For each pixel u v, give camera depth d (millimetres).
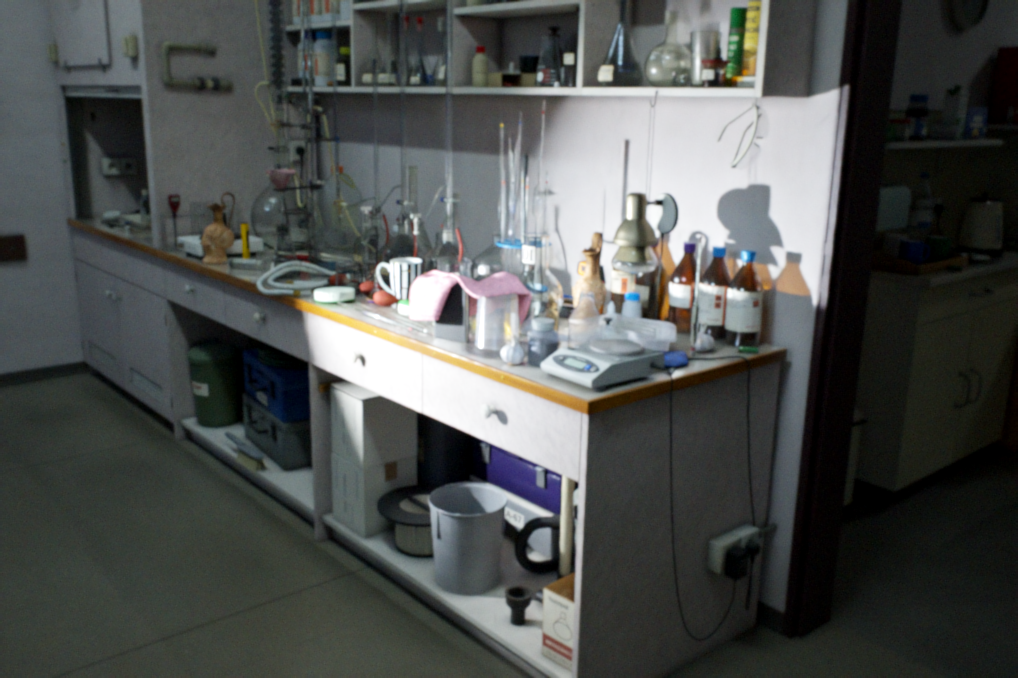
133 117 4702
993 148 4164
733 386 2318
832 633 2594
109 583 2783
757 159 2433
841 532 3210
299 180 3849
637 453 2123
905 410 3284
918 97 3406
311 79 3199
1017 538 3191
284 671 2374
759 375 2383
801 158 2336
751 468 2447
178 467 3656
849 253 2322
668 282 2723
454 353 2303
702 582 2405
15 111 4424
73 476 3551
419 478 3066
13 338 4619
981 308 3529
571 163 2954
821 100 2271
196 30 3665
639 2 2653
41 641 2483
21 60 4397
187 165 3749
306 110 3215
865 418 3403
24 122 4458
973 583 2882
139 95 3718
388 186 3764
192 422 3896
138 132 4733
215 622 2588
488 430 2263
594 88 2563
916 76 3598
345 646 2487
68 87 4391
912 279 3193
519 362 2198
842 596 2791
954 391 3519
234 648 2468
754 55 2258
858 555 3048
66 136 4489
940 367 3397
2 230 4490
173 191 3733
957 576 2924
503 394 2197
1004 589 2850
